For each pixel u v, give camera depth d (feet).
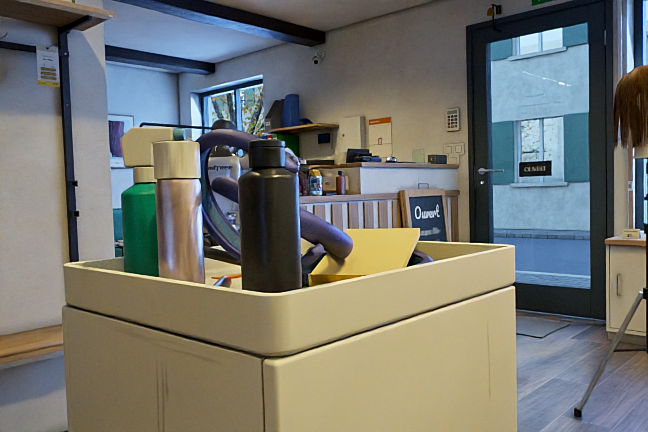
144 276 1.733
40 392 7.379
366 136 16.823
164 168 1.852
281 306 1.365
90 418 2.025
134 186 2.096
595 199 12.632
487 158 14.303
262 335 1.371
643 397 8.185
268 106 19.608
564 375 9.223
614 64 12.210
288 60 18.830
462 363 1.973
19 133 7.162
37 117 7.316
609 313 11.069
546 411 7.790
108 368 1.911
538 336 11.532
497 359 2.163
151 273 2.073
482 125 14.342
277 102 18.894
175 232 1.857
